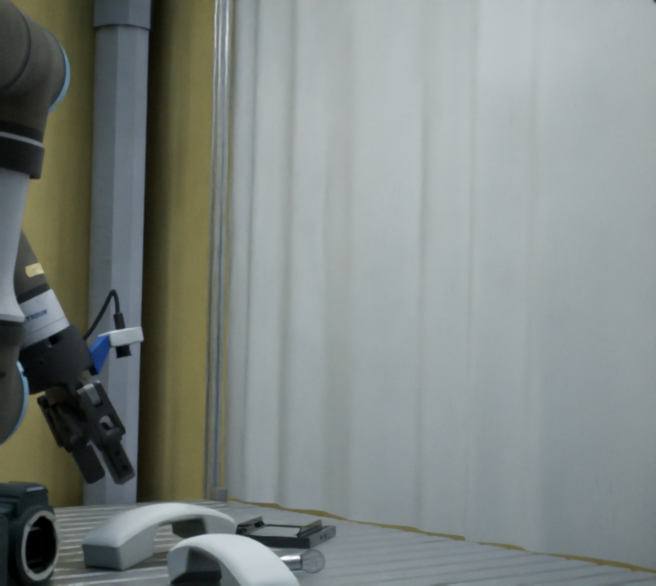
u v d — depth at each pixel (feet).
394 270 5.534
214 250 6.382
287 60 6.262
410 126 5.541
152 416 7.627
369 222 5.627
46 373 4.191
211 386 6.346
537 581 4.122
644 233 4.526
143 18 7.548
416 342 5.462
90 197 7.817
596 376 4.669
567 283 4.759
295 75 6.131
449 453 5.224
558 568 4.392
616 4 4.698
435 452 5.266
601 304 4.673
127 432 7.414
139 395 7.751
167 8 7.719
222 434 7.068
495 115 5.073
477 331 5.054
